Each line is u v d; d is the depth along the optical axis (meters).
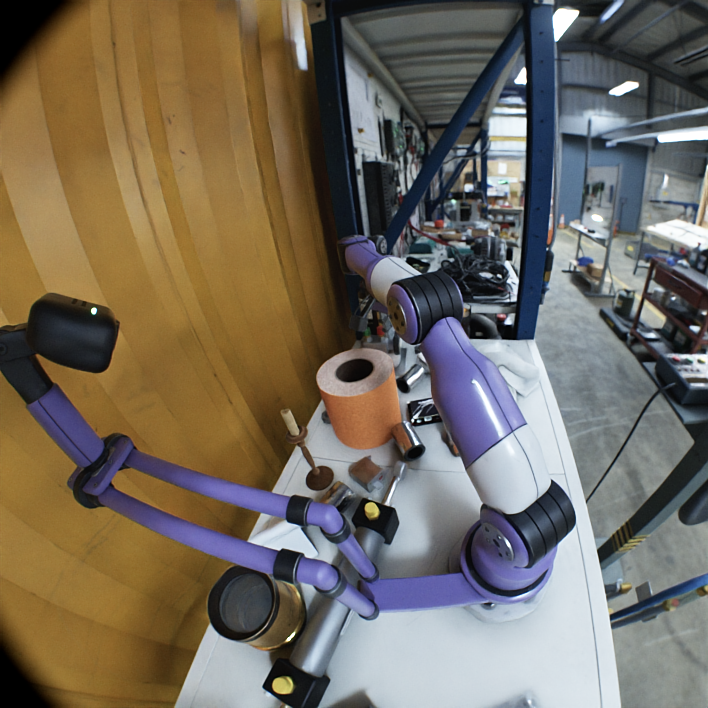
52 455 0.179
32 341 0.099
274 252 0.627
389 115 1.188
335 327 1.003
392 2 0.422
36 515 0.154
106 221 0.244
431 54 0.826
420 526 0.436
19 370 0.102
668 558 0.931
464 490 0.488
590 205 3.430
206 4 0.243
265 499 0.188
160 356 0.363
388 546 0.410
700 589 0.385
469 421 0.226
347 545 0.213
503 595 0.260
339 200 0.706
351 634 0.296
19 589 0.106
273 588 0.274
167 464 0.192
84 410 0.232
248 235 0.535
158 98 0.268
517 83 6.173
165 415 0.384
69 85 0.129
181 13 0.224
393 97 1.230
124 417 0.307
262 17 0.396
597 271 3.457
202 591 0.372
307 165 0.715
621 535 0.827
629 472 1.372
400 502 0.476
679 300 1.981
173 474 0.186
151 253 0.316
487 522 0.234
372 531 0.385
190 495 0.417
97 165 0.206
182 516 0.370
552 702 0.200
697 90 4.679
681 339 1.958
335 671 0.253
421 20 0.588
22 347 0.101
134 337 0.322
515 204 5.685
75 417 0.145
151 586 0.287
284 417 0.415
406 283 0.250
